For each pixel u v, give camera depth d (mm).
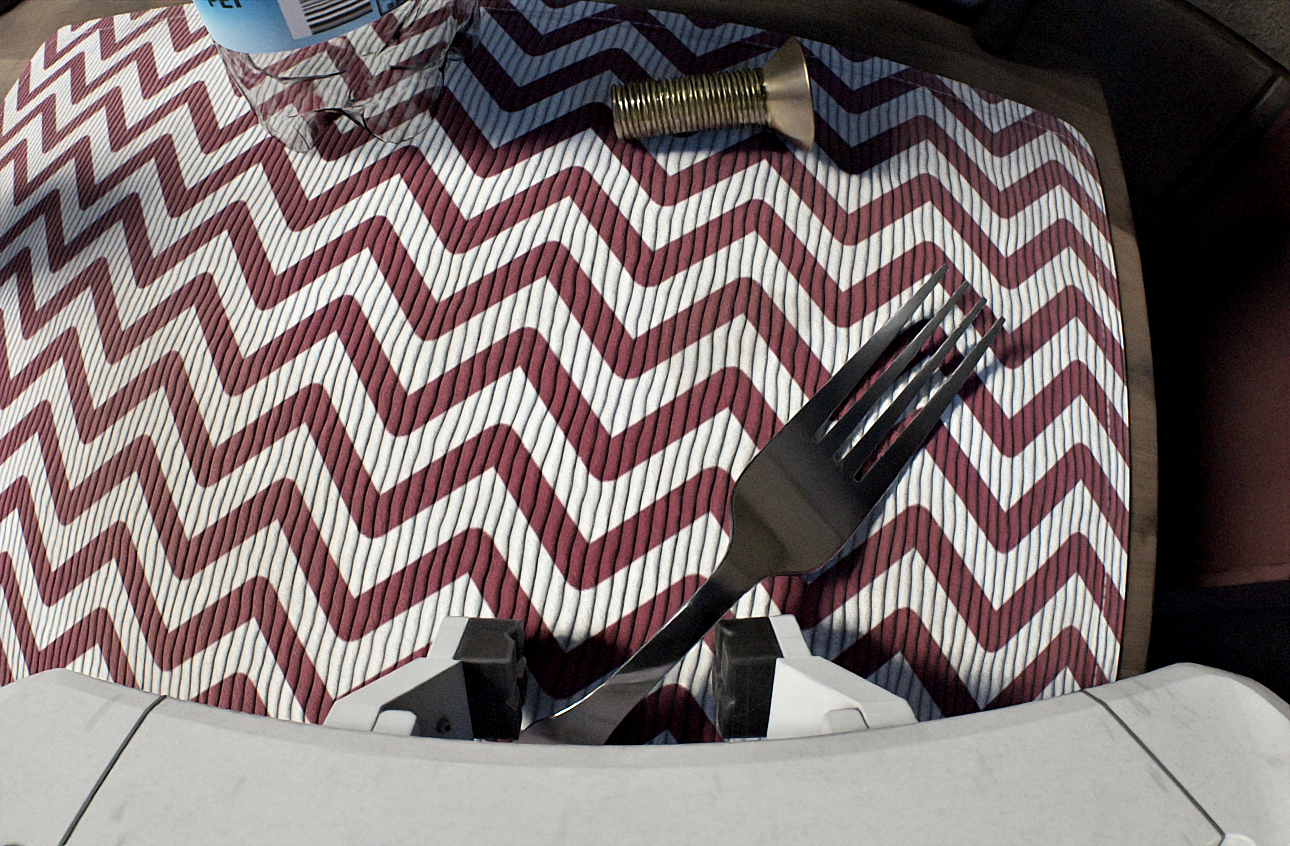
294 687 134
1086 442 158
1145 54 369
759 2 205
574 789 73
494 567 145
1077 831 57
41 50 202
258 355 158
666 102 165
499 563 145
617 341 162
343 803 66
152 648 134
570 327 163
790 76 157
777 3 206
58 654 130
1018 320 168
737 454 154
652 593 145
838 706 102
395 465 151
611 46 192
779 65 159
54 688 73
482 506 149
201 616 137
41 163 180
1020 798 65
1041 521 151
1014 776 69
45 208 173
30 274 165
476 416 155
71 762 60
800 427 154
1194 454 558
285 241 168
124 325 160
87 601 136
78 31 204
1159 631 967
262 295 163
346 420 154
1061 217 180
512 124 181
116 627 134
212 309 162
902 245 173
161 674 132
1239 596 424
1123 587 146
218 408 153
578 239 170
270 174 175
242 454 150
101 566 139
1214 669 79
